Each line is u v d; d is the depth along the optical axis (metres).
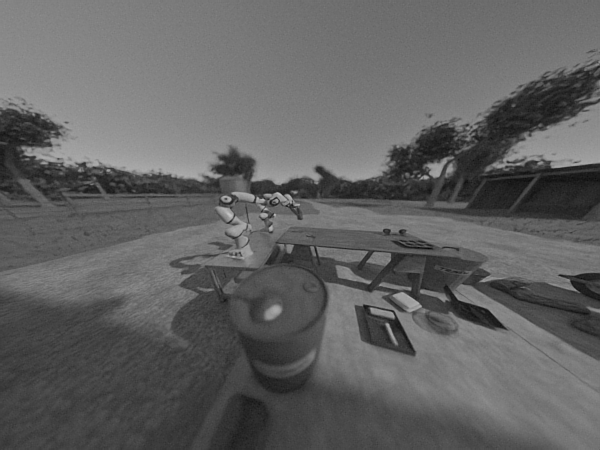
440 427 0.552
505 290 1.333
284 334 0.426
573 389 0.663
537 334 0.926
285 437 0.527
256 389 0.657
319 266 1.785
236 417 0.466
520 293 1.240
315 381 0.686
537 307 1.150
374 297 1.251
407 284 1.436
